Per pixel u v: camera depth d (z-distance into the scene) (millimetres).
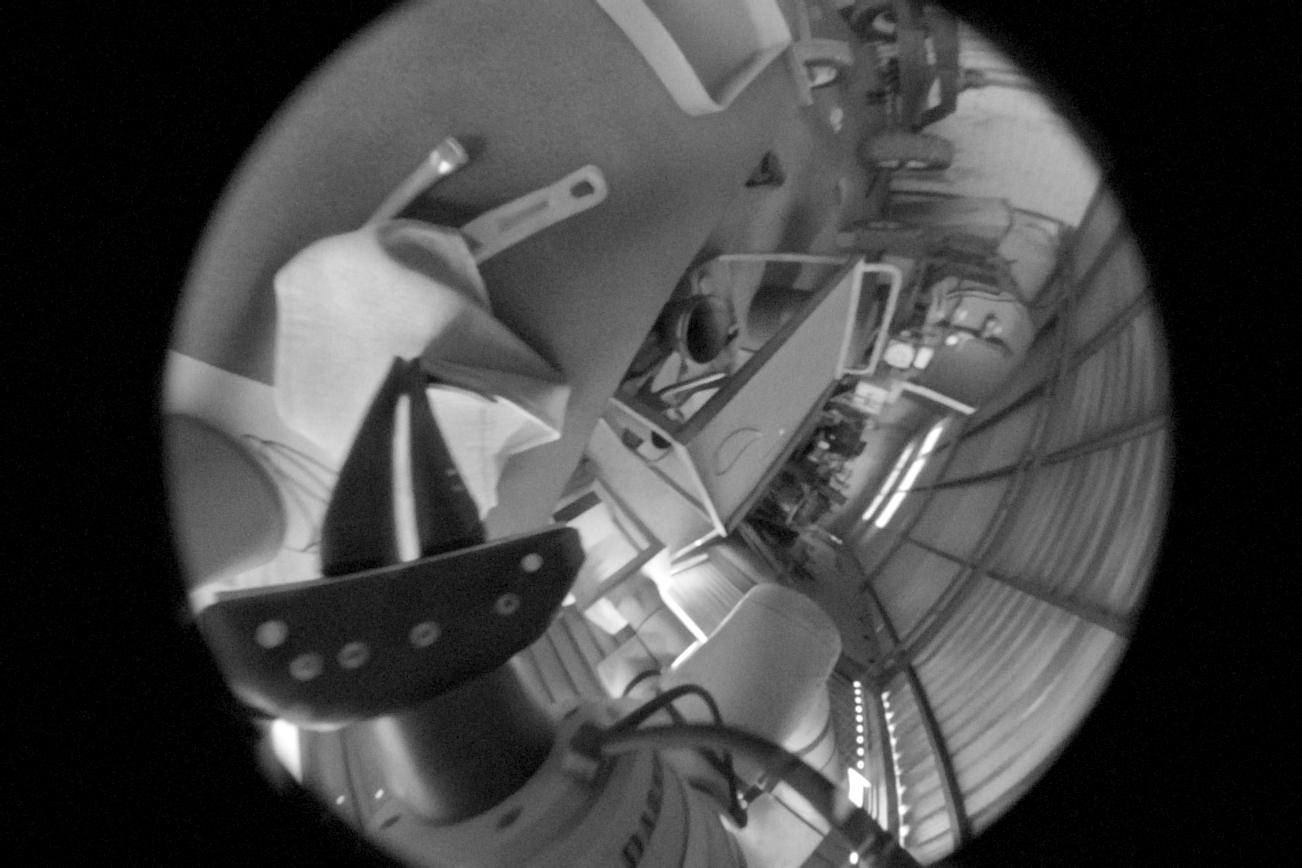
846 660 2035
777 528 5110
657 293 234
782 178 1001
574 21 57
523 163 110
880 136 1206
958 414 1848
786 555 4316
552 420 182
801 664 126
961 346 1427
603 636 1517
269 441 65
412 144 64
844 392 2061
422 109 54
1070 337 1083
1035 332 2111
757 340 1705
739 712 105
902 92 863
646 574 817
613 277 196
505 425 178
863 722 1359
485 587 56
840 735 1217
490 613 52
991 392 1444
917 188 2499
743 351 1296
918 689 1329
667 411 850
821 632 141
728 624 172
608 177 148
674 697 64
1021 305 900
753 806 204
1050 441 1343
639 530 884
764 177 962
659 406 864
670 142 157
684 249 228
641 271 211
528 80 76
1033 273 1894
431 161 71
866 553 6509
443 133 71
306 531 93
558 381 200
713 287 985
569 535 89
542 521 264
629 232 184
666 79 113
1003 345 1143
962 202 1954
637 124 134
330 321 70
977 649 1081
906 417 10054
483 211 112
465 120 73
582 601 674
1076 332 1071
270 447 66
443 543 59
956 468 3809
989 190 1578
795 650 133
